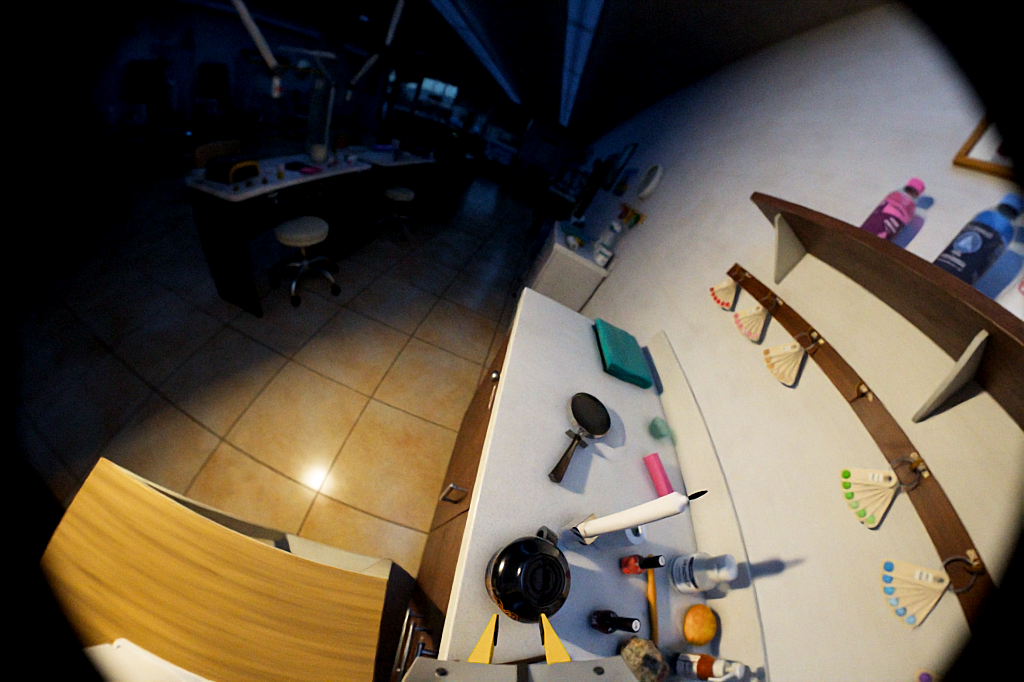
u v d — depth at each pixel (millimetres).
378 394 1226
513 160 6913
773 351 387
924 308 124
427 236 2574
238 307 1055
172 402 608
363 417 1110
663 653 230
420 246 2370
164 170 1208
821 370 309
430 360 1530
